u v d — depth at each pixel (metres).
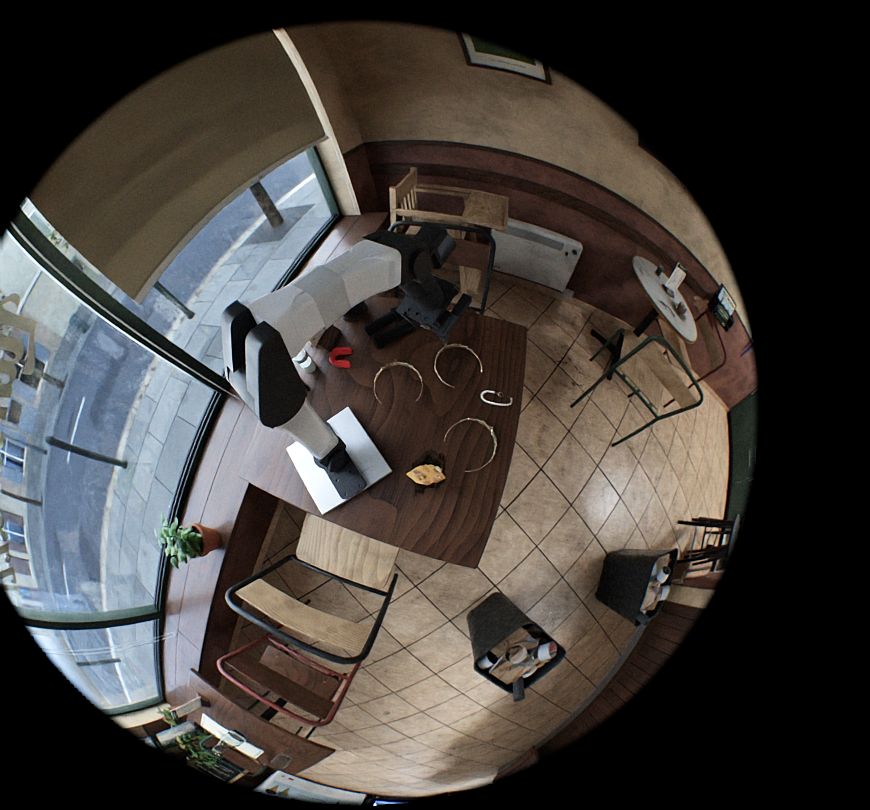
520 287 1.523
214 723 0.321
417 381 0.675
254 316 0.238
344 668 0.980
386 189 1.206
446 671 0.854
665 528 0.672
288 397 0.275
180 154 0.289
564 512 1.029
